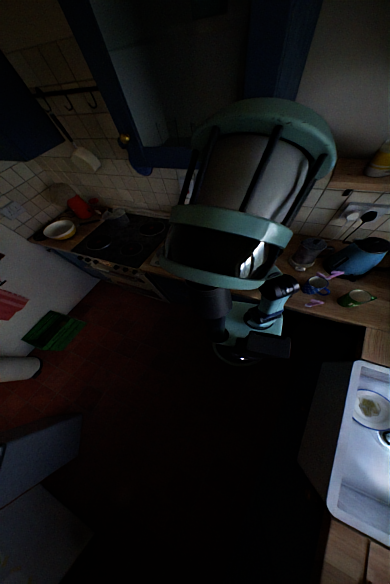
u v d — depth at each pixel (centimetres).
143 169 93.4
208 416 137.7
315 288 77.7
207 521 110.4
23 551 92.3
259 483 102.5
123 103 52.5
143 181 109.3
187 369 157.4
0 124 79.7
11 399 165.0
